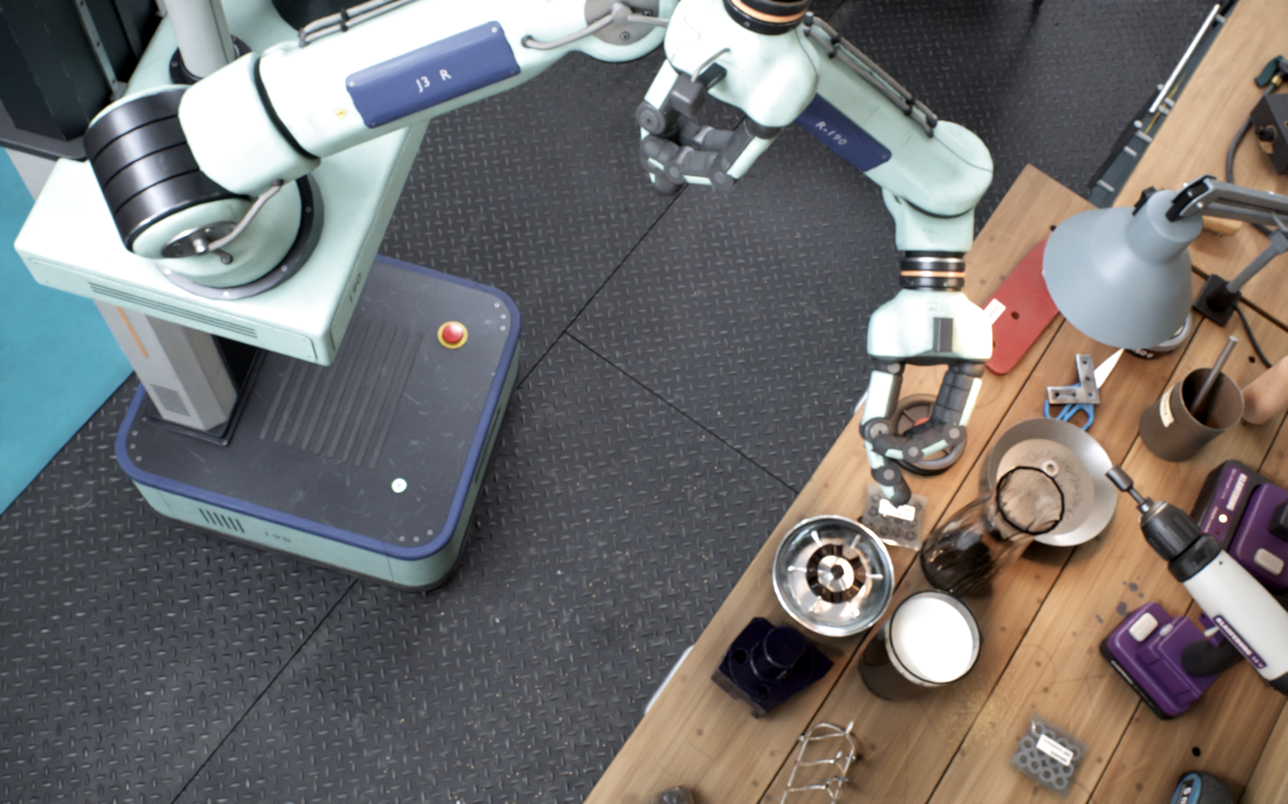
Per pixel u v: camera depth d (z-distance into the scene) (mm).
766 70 868
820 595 1286
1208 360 1489
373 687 2114
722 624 1300
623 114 2605
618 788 1226
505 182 2511
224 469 1956
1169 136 1673
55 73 1188
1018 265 1497
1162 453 1422
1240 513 1371
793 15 842
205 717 2062
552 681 2154
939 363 1204
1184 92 1707
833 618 1312
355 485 1971
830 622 1308
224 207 1040
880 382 1186
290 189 1190
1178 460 1428
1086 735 1300
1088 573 1368
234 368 1929
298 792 2036
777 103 880
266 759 2049
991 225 1524
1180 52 2854
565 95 2606
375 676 2121
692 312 2451
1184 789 1257
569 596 2213
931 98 2715
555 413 2339
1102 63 2812
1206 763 1303
